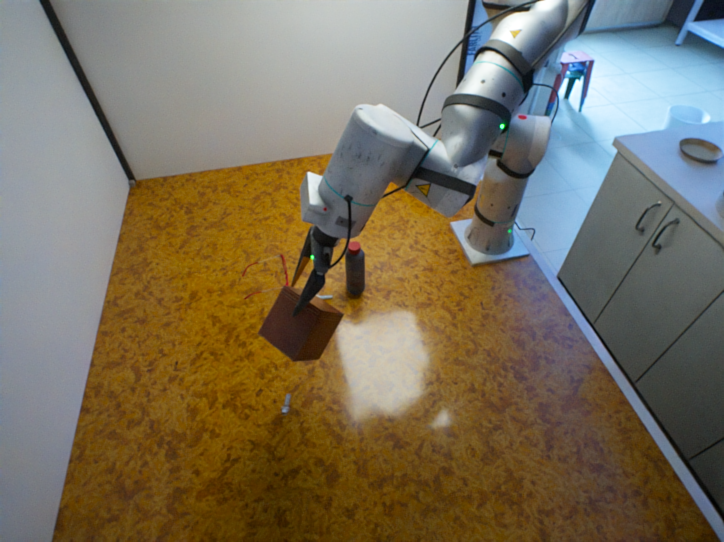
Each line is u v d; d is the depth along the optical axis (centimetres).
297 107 159.3
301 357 82.9
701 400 153.2
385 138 59.2
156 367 112.0
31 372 89.1
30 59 109.0
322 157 174.8
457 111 69.8
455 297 126.4
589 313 206.7
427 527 87.1
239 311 123.8
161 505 90.3
